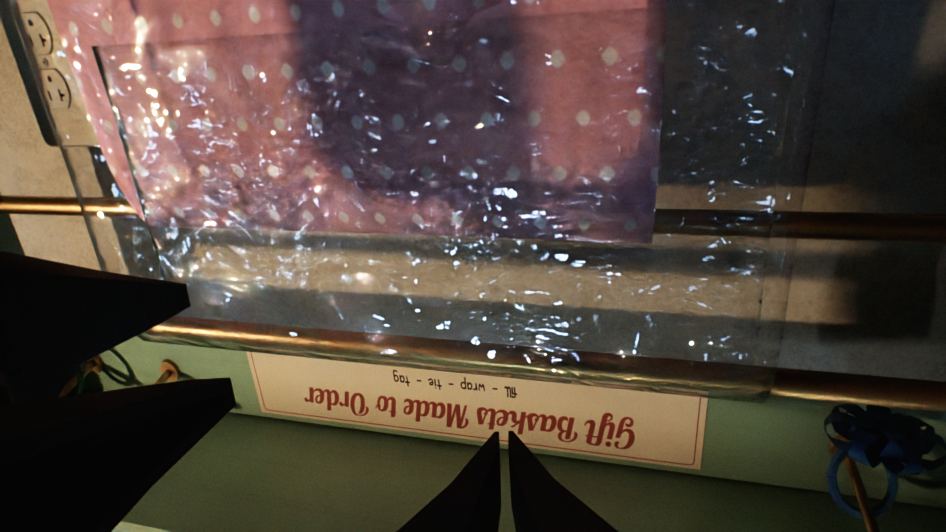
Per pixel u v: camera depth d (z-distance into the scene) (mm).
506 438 502
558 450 492
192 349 561
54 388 279
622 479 473
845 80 423
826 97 430
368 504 478
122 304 282
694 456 459
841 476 433
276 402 558
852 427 362
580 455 489
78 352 279
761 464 447
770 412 428
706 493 454
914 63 408
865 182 446
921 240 338
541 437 491
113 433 202
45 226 694
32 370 272
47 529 194
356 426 544
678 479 468
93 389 625
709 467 460
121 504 200
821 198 458
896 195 444
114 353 593
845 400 324
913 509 426
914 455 334
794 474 443
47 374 275
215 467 528
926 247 452
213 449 547
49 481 191
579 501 141
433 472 498
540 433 490
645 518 442
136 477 207
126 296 282
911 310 474
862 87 422
